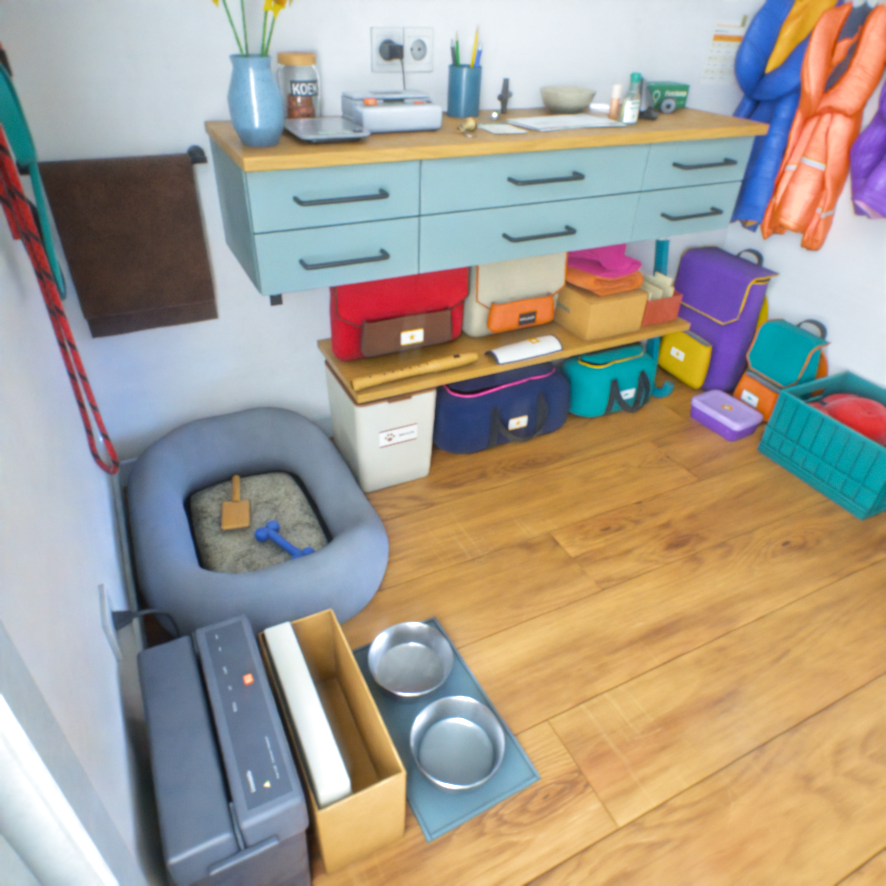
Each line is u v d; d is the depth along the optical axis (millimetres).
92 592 856
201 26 1189
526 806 1016
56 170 1147
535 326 1752
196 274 1353
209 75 1235
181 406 1575
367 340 1479
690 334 2046
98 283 1279
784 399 1717
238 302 1500
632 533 1538
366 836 914
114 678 852
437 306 1550
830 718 1159
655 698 1180
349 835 888
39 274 794
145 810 827
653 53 1635
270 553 1361
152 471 1374
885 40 1492
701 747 1106
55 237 1265
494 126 1317
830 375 1906
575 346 1661
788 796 1043
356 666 994
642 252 1985
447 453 1776
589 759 1082
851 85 1539
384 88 1390
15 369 735
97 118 1193
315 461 1542
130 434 1555
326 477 1502
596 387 1824
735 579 1428
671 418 1962
